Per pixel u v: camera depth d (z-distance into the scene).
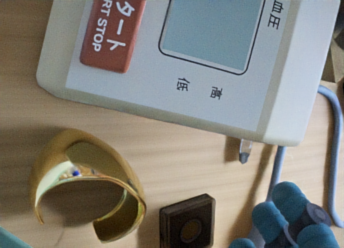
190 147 0.268
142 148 0.248
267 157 0.314
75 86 0.177
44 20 0.194
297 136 0.217
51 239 0.230
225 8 0.184
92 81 0.178
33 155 0.210
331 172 0.367
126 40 0.174
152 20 0.178
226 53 0.188
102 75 0.178
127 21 0.172
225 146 0.285
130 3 0.171
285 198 0.146
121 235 0.231
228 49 0.188
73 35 0.173
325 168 0.366
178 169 0.267
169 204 0.272
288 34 0.194
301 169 0.344
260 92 0.197
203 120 0.194
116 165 0.201
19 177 0.209
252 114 0.198
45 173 0.190
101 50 0.173
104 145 0.209
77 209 0.234
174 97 0.188
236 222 0.315
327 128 0.350
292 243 0.150
